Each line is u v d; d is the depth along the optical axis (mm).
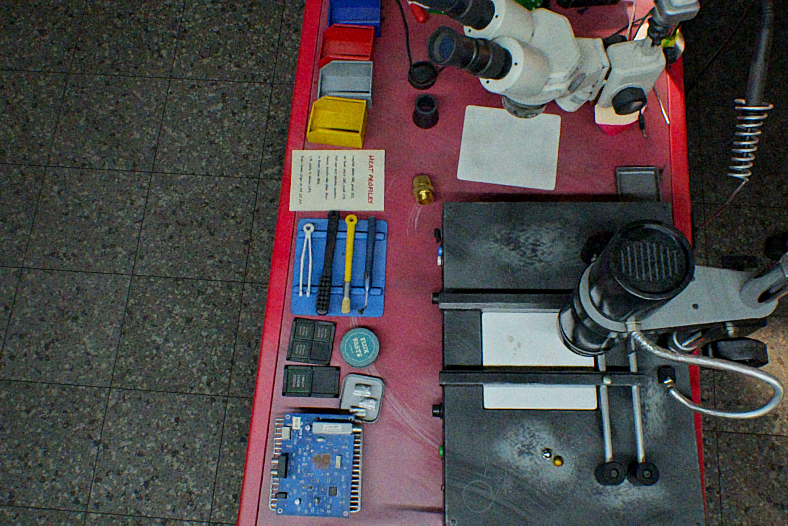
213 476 1757
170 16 2168
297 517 962
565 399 906
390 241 1077
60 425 1805
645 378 878
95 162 2026
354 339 1010
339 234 1066
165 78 2103
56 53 2140
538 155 1110
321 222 1085
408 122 1137
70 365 1851
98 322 1884
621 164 1105
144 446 1784
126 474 1764
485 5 822
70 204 1989
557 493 872
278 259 1074
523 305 916
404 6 1204
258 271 1915
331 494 937
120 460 1775
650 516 861
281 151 2021
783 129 1999
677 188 1091
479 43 775
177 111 2069
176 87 2093
